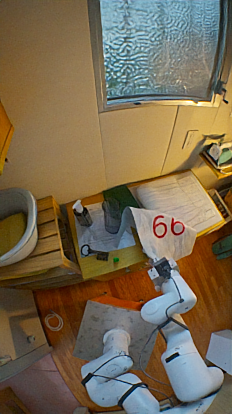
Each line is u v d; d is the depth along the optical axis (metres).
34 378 0.669
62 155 0.557
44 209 0.683
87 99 0.402
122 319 0.583
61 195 0.755
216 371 0.126
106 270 0.632
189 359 0.168
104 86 0.384
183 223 0.707
